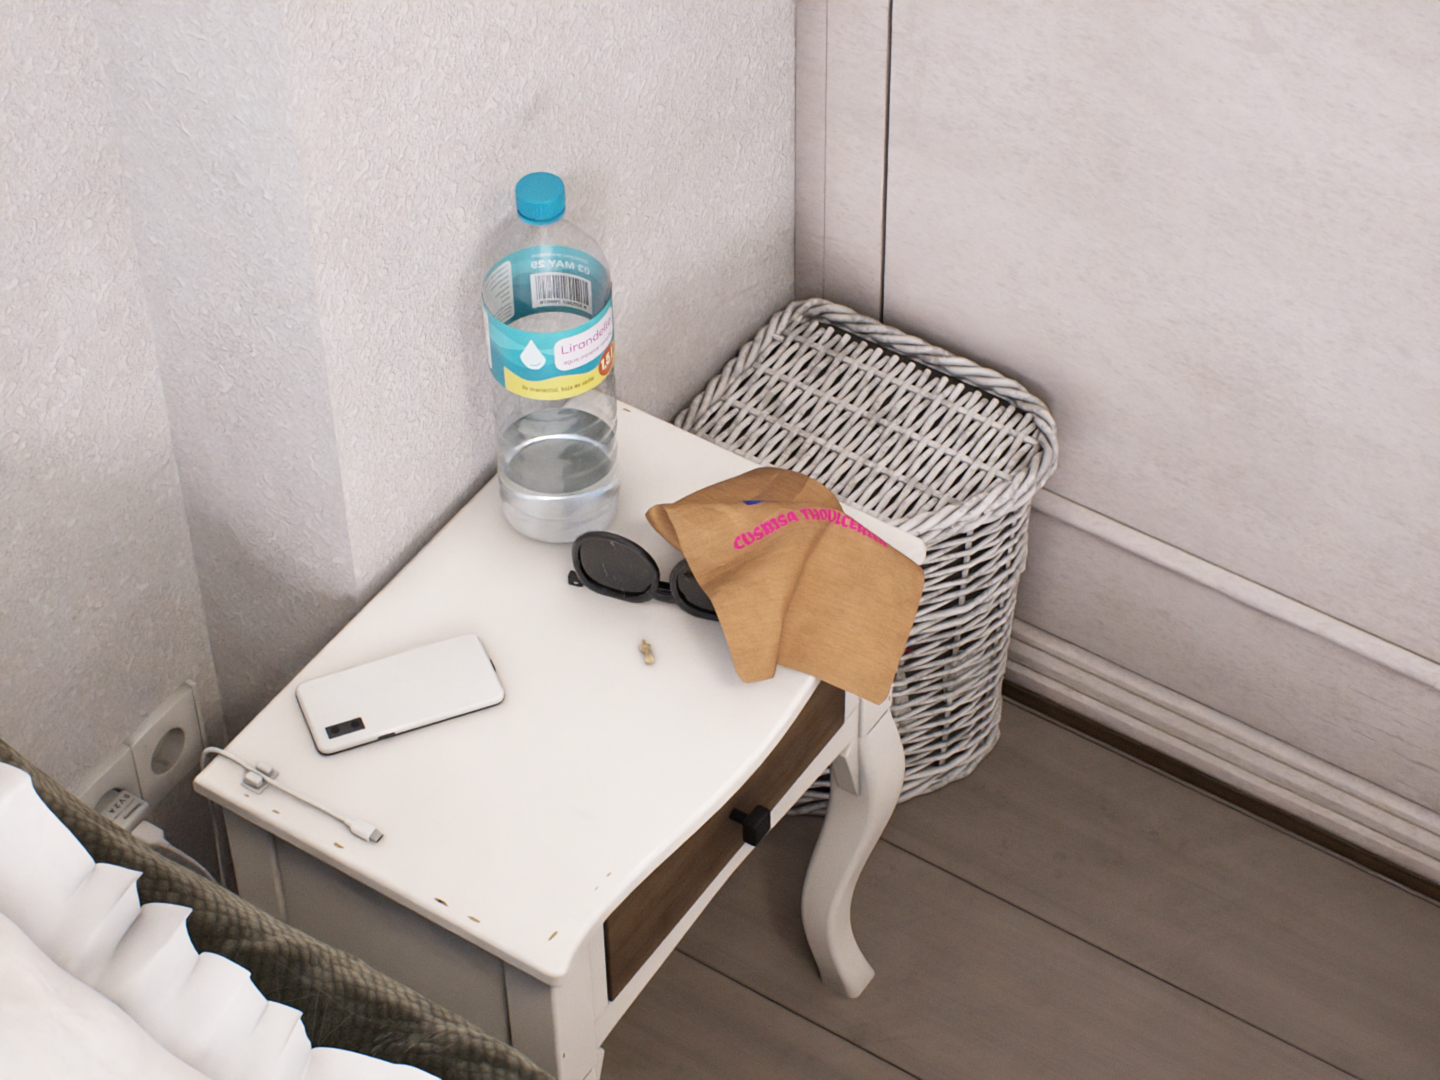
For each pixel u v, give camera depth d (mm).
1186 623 2777
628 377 2601
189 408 2343
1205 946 2763
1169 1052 2691
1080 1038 2702
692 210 2578
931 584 2660
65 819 1986
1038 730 2928
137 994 1878
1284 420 2560
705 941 2776
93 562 2360
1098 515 2751
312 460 2292
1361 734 2737
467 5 2177
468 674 2293
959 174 2597
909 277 2705
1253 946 2762
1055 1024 2712
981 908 2794
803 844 2845
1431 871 2770
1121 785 2883
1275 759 2807
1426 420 2475
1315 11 2294
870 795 2538
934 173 2612
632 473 2436
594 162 2412
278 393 2264
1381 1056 2684
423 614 2344
